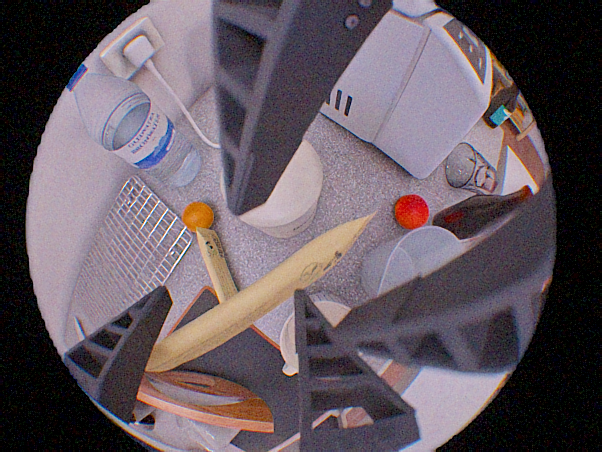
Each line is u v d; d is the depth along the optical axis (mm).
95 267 390
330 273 360
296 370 266
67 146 222
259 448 310
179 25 246
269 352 344
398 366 1124
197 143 409
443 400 304
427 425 295
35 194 178
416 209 314
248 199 65
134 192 406
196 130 389
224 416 225
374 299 60
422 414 304
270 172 60
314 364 76
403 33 145
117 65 190
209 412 227
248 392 299
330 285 357
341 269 359
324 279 359
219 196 390
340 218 371
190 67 349
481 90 138
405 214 323
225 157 57
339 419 937
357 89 271
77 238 349
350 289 354
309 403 53
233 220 382
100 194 360
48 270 275
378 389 57
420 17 128
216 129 411
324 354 73
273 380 336
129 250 389
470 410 279
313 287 358
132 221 378
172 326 362
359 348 53
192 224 338
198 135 412
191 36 288
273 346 346
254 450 310
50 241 266
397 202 343
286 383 334
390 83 223
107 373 51
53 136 173
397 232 361
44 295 261
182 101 400
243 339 350
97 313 375
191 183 398
